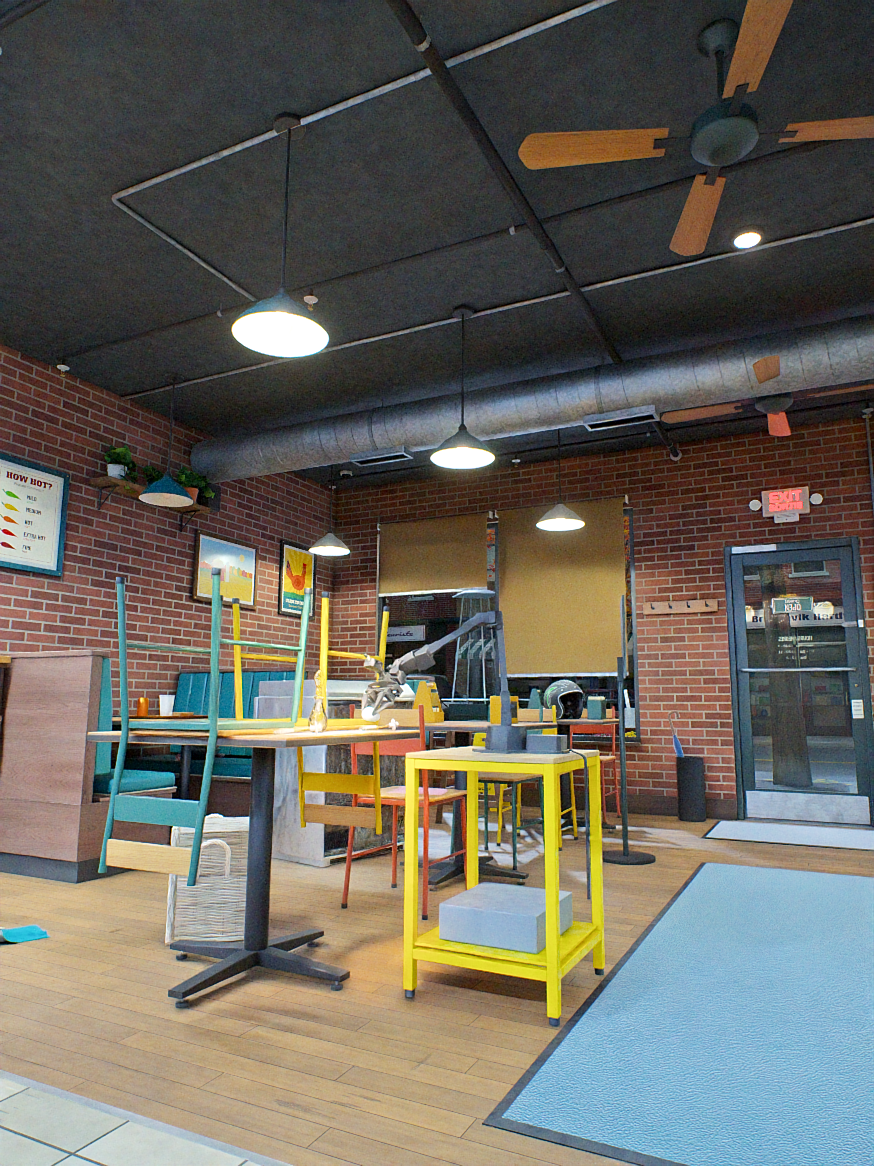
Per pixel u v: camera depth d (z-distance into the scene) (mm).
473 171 3172
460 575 7069
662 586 6307
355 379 5202
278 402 5605
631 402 4610
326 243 3672
